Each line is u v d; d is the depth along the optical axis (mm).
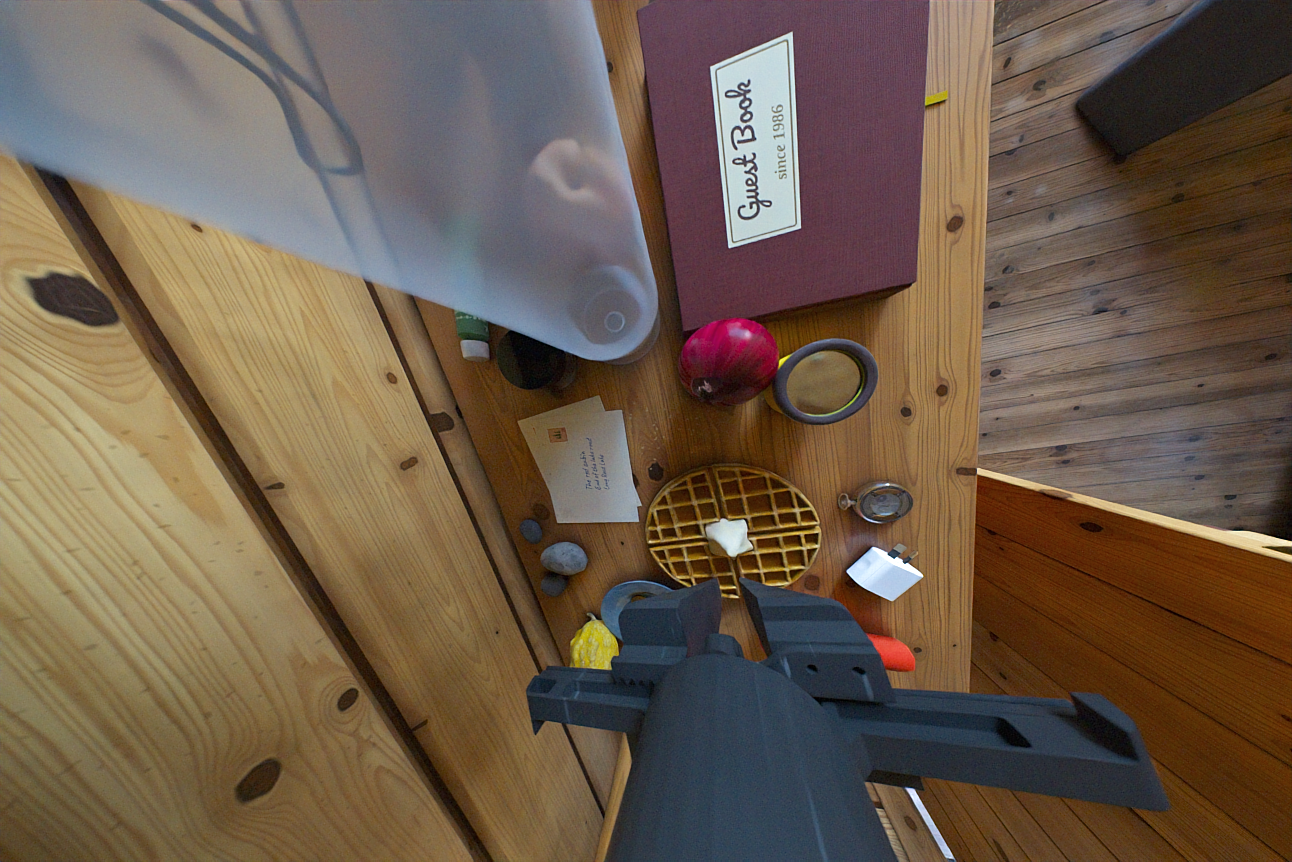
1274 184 673
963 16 165
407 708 220
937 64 172
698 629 120
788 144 176
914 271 182
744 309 206
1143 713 263
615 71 201
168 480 139
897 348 216
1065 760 58
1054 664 327
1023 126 722
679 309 235
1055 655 325
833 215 182
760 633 122
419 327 299
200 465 149
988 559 386
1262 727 206
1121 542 262
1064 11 660
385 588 219
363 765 185
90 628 115
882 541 261
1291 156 657
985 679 415
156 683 126
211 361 160
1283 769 200
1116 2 643
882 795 615
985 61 168
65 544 114
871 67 160
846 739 69
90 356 127
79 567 116
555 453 298
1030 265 793
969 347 208
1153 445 854
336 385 217
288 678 163
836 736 64
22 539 107
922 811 1449
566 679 110
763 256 195
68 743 107
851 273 188
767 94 171
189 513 143
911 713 73
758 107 174
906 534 255
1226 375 781
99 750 112
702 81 175
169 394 145
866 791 57
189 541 141
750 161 182
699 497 270
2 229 115
